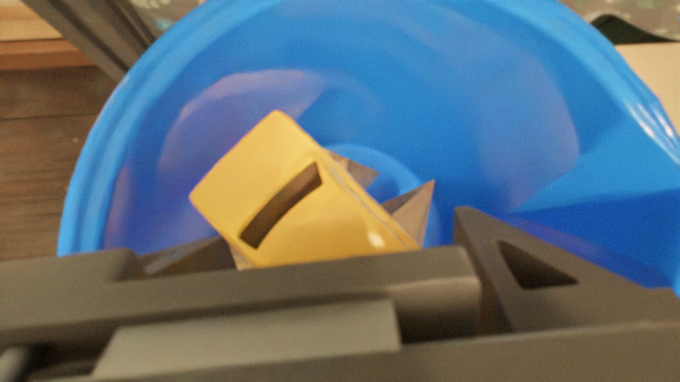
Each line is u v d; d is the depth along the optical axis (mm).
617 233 209
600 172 213
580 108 200
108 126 156
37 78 1227
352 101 313
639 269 191
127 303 58
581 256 229
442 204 408
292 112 302
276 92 255
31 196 1186
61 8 265
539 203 266
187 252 94
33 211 1182
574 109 203
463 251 58
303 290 56
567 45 182
